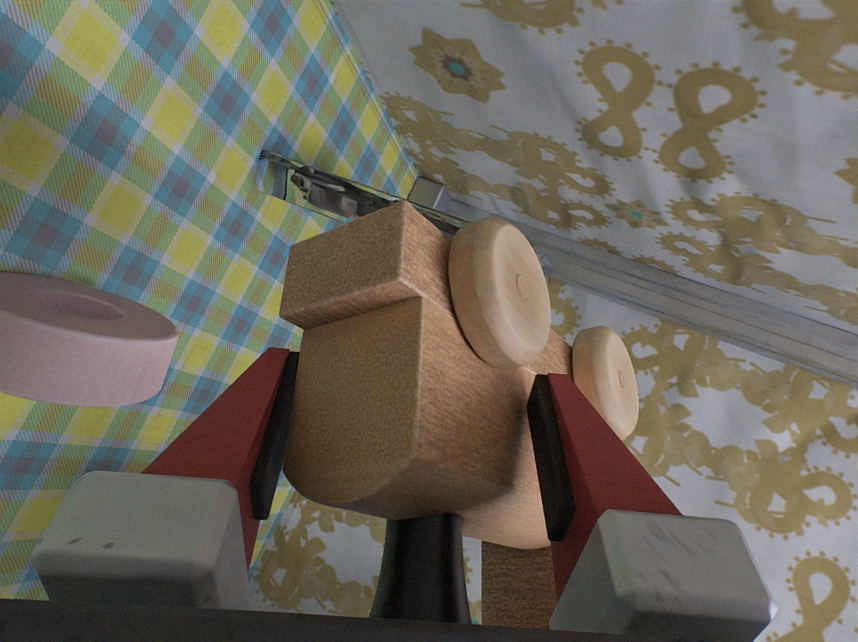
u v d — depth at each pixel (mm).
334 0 329
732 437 459
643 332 494
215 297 337
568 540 82
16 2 198
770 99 256
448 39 315
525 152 393
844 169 277
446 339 88
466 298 88
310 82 342
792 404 456
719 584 63
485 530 100
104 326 204
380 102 417
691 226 388
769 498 443
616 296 496
